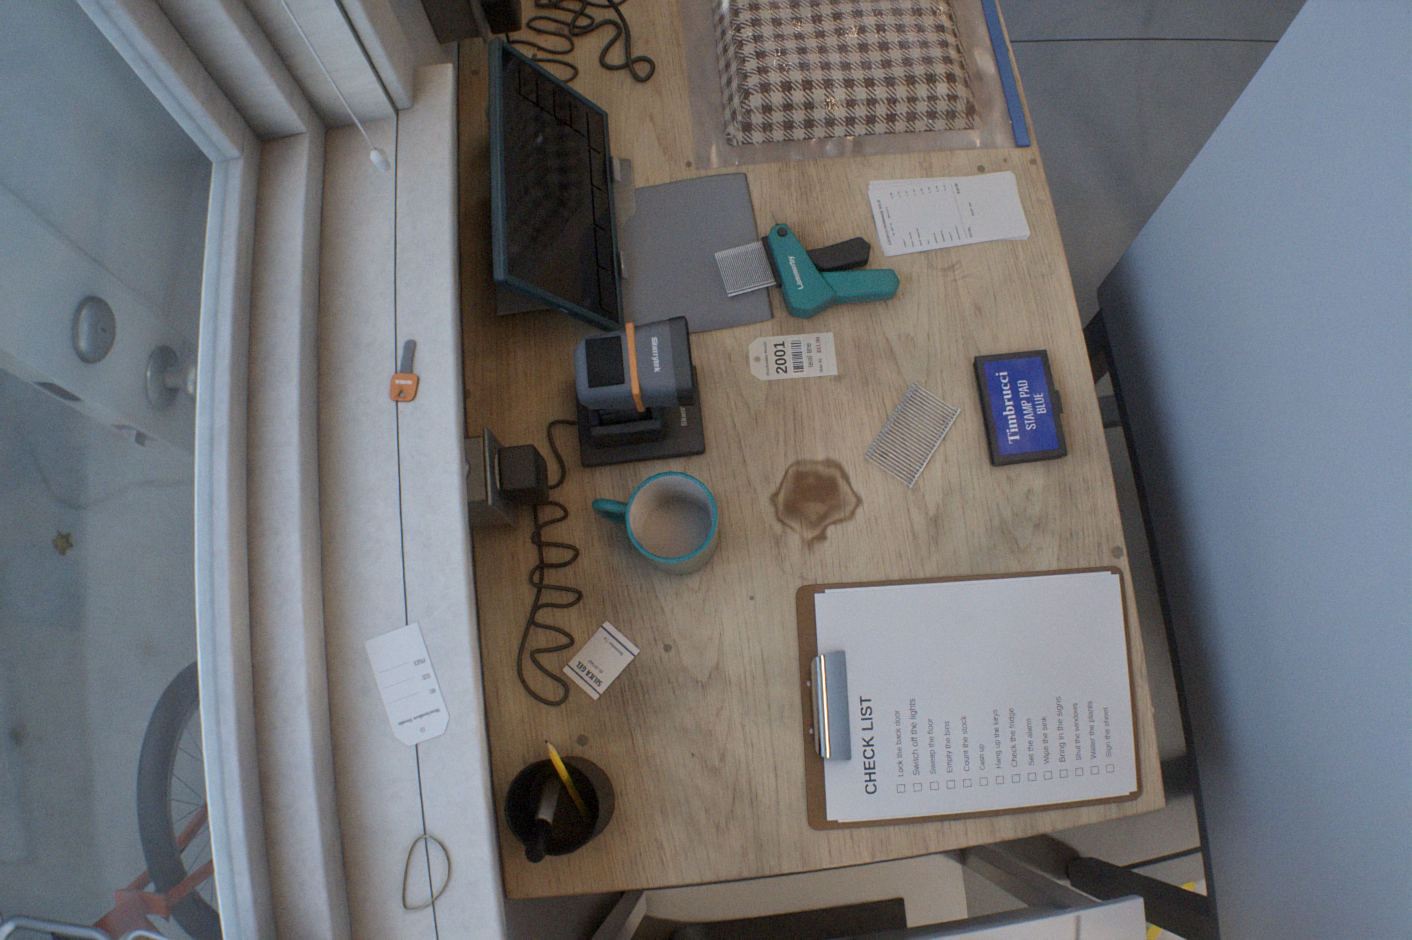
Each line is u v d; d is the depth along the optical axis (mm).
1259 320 882
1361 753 776
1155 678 1845
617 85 1118
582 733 952
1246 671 989
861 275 1036
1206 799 1108
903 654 966
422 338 813
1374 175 667
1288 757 909
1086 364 1041
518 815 874
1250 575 963
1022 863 1766
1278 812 933
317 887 671
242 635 697
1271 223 831
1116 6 2207
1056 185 2087
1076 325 1051
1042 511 1004
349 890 710
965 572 990
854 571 990
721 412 1027
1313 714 857
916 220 1077
